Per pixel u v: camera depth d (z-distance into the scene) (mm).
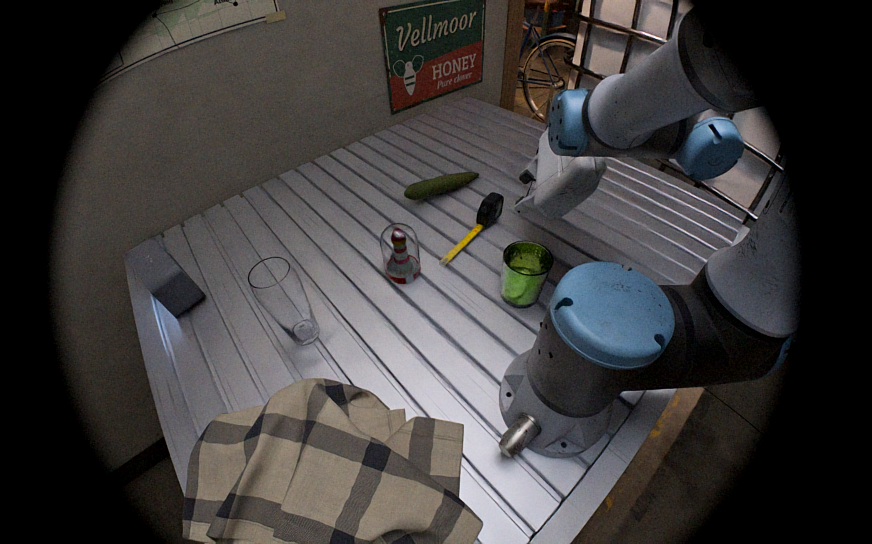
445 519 297
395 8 778
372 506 301
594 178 352
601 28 1248
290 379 427
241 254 596
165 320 502
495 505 321
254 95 693
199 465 344
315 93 782
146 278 453
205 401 409
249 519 311
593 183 354
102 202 592
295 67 715
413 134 872
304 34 685
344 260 570
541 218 615
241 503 308
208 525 309
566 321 231
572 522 306
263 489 328
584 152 300
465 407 404
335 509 305
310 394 375
